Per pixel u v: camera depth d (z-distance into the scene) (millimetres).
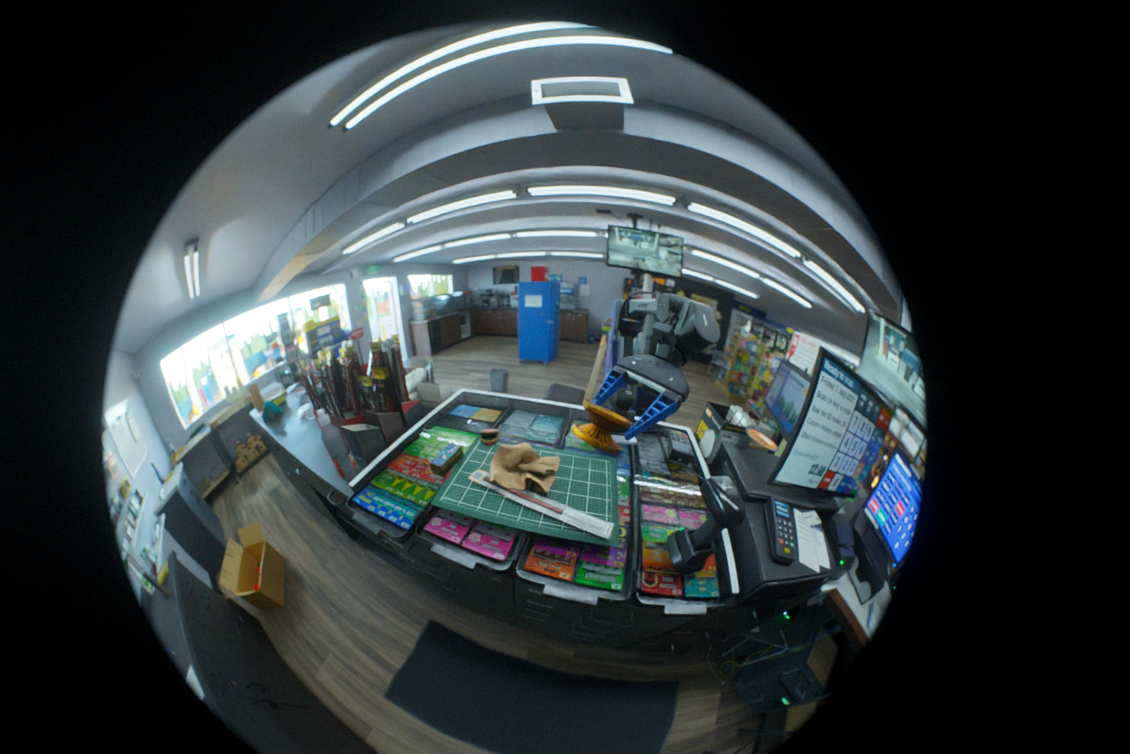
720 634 416
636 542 465
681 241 1267
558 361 4709
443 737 402
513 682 715
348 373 706
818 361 196
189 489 617
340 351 693
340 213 719
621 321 599
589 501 537
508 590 550
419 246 3031
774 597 221
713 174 283
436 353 5556
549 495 559
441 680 697
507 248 4058
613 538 446
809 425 259
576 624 591
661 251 1409
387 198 748
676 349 336
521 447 604
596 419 332
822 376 198
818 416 235
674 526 492
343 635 788
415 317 5172
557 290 3789
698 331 270
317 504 1240
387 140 398
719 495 290
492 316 6645
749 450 540
